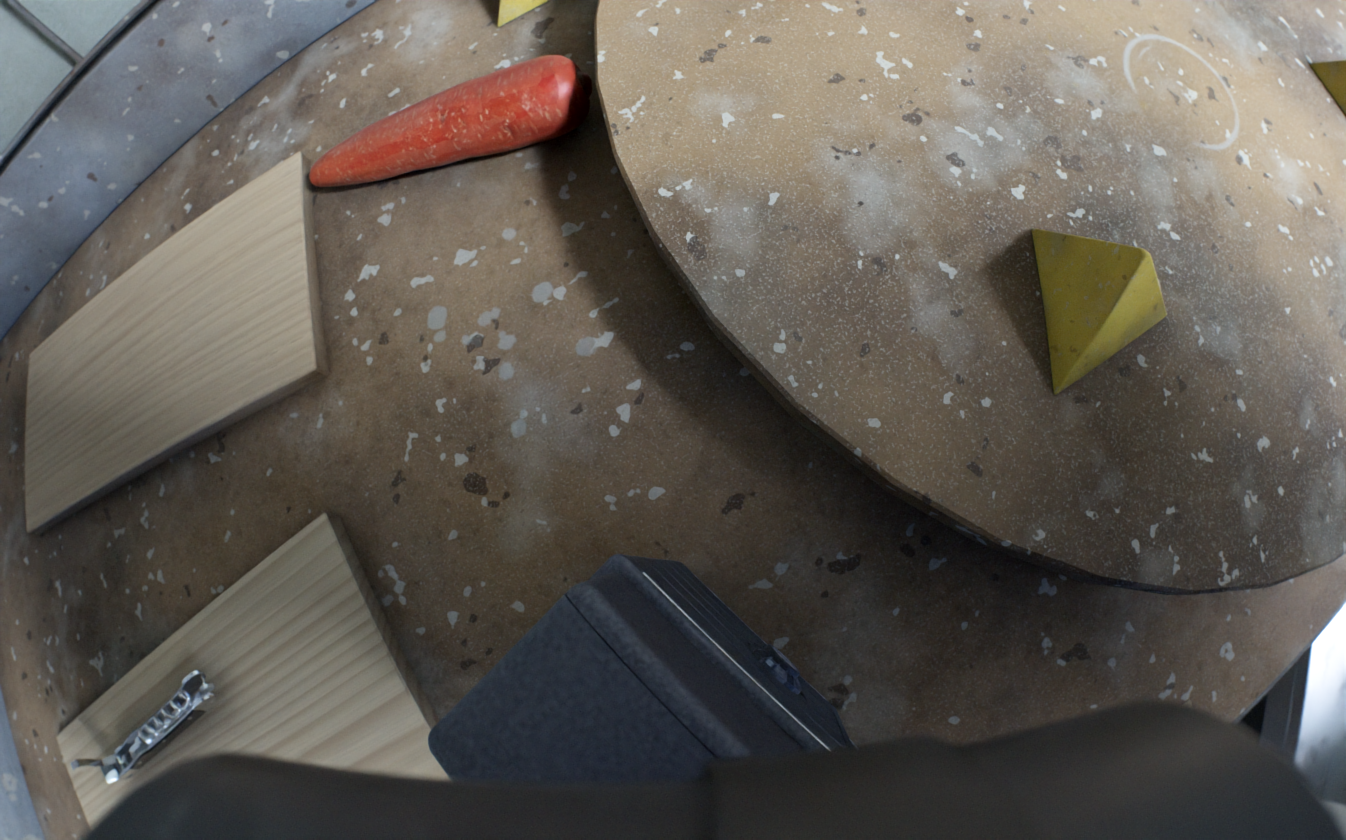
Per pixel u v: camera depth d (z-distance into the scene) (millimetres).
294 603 255
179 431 290
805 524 241
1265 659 189
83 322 331
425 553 262
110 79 288
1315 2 207
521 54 323
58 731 274
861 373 204
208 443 297
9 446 340
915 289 208
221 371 293
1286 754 294
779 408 254
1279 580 159
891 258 212
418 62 337
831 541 238
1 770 254
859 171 221
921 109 224
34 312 369
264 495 283
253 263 306
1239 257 188
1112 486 181
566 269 284
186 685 236
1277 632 190
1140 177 203
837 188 221
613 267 280
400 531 267
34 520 302
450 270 294
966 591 225
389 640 249
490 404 274
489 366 278
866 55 234
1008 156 214
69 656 285
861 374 204
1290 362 175
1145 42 217
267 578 260
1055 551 180
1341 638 296
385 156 289
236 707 247
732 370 260
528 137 283
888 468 195
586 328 275
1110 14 223
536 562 254
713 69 243
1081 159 209
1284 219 187
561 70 267
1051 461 187
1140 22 220
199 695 241
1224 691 191
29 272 352
